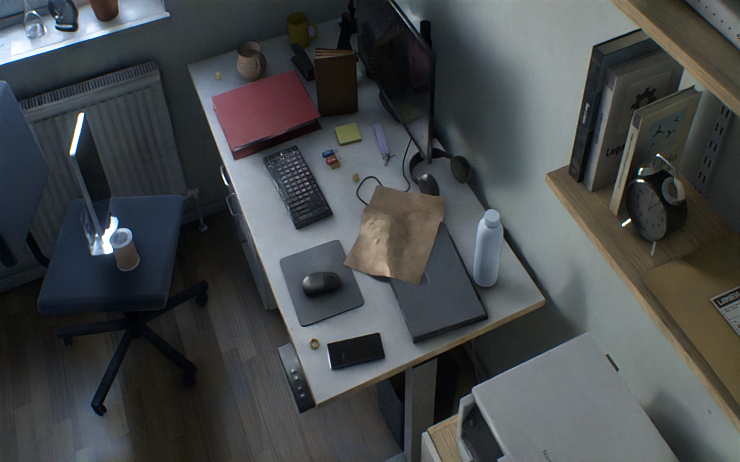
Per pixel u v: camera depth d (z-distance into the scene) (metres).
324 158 2.357
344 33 2.641
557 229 1.881
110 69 2.635
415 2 2.349
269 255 2.106
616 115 1.230
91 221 2.458
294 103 2.460
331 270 2.059
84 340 2.819
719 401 1.070
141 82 2.607
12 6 2.544
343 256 2.091
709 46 0.958
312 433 2.546
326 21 2.910
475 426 1.594
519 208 2.048
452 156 2.290
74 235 2.492
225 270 3.018
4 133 2.217
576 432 1.517
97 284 2.354
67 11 2.497
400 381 2.611
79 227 2.514
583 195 1.328
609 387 1.581
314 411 2.600
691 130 1.331
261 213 2.212
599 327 1.814
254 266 2.755
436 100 2.399
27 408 2.639
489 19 1.925
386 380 2.347
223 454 2.506
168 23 2.628
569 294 1.911
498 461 1.488
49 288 2.350
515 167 2.006
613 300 1.722
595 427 1.523
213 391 2.662
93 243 2.457
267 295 2.763
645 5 1.022
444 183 2.271
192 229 3.168
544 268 2.003
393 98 2.241
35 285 2.996
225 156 2.376
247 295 2.934
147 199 2.591
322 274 2.004
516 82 1.879
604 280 1.736
